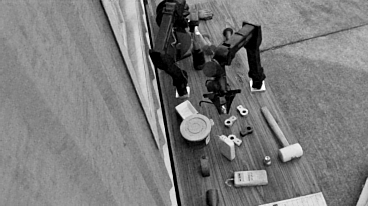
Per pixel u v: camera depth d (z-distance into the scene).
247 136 1.605
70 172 0.361
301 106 2.749
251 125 1.645
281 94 2.873
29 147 0.286
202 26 2.278
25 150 0.277
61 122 0.327
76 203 0.361
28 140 0.287
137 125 0.921
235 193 1.418
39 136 0.309
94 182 0.402
